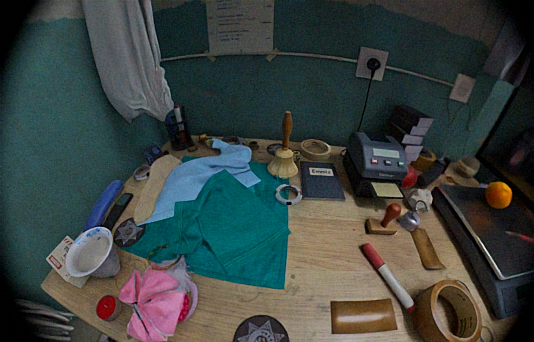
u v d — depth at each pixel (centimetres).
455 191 32.9
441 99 42.4
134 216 32.0
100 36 22.3
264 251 28.5
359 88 46.3
